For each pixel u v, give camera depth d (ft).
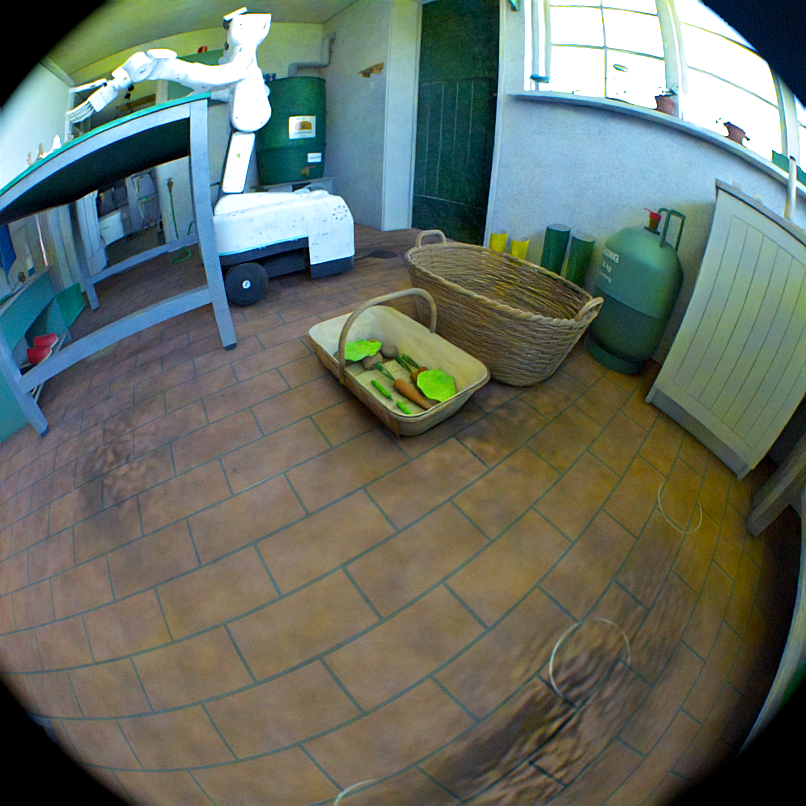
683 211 2.239
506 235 4.155
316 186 6.527
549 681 1.038
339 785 0.594
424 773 0.681
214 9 2.063
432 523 1.809
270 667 1.085
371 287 4.317
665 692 0.748
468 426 2.416
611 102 1.987
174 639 1.058
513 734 0.824
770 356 1.333
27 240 2.877
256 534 1.667
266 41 4.297
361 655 1.203
